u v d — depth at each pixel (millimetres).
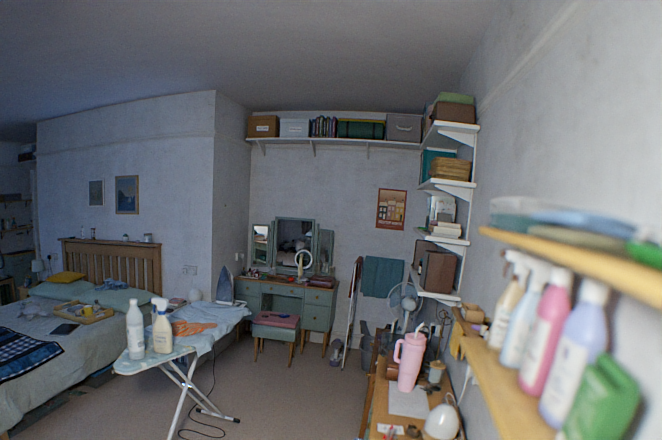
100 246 3746
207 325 2072
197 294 3329
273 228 3955
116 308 3194
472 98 1527
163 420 2621
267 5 1409
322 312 3624
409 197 3408
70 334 2670
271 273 3948
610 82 421
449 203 2038
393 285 3618
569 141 658
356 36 1661
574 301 650
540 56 731
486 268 1418
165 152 3251
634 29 273
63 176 3797
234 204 3679
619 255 347
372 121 3252
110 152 3477
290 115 3618
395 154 3338
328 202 3737
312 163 3683
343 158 3549
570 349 469
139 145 3332
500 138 1241
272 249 4025
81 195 3762
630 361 412
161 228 3485
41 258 4272
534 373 592
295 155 3725
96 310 3053
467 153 1872
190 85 2779
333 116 3460
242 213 3915
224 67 2336
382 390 1602
